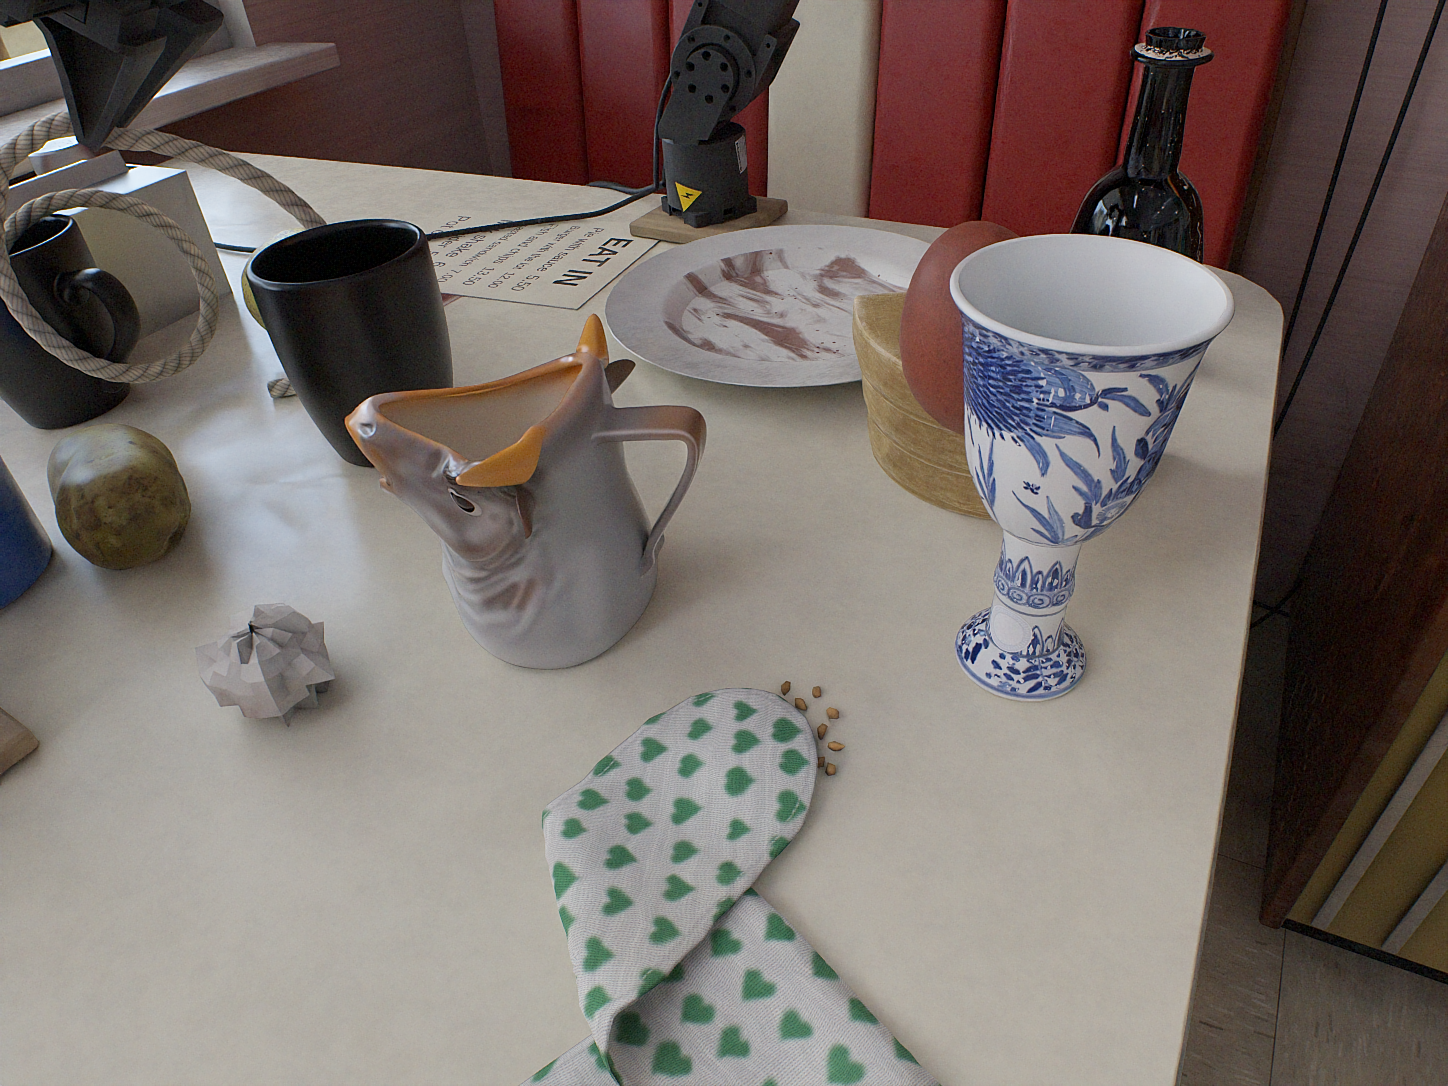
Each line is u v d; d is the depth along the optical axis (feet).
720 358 1.678
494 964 0.870
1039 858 0.922
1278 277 3.763
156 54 1.328
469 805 1.015
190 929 0.913
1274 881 3.096
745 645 1.182
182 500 1.376
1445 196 3.321
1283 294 3.791
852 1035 0.778
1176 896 0.879
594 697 1.128
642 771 1.028
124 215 1.935
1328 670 3.199
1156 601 1.196
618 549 1.127
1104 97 3.360
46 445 1.698
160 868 0.970
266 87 3.575
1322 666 3.309
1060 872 0.909
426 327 1.447
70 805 1.041
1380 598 2.774
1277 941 3.261
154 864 0.974
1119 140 3.562
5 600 1.317
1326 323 3.775
